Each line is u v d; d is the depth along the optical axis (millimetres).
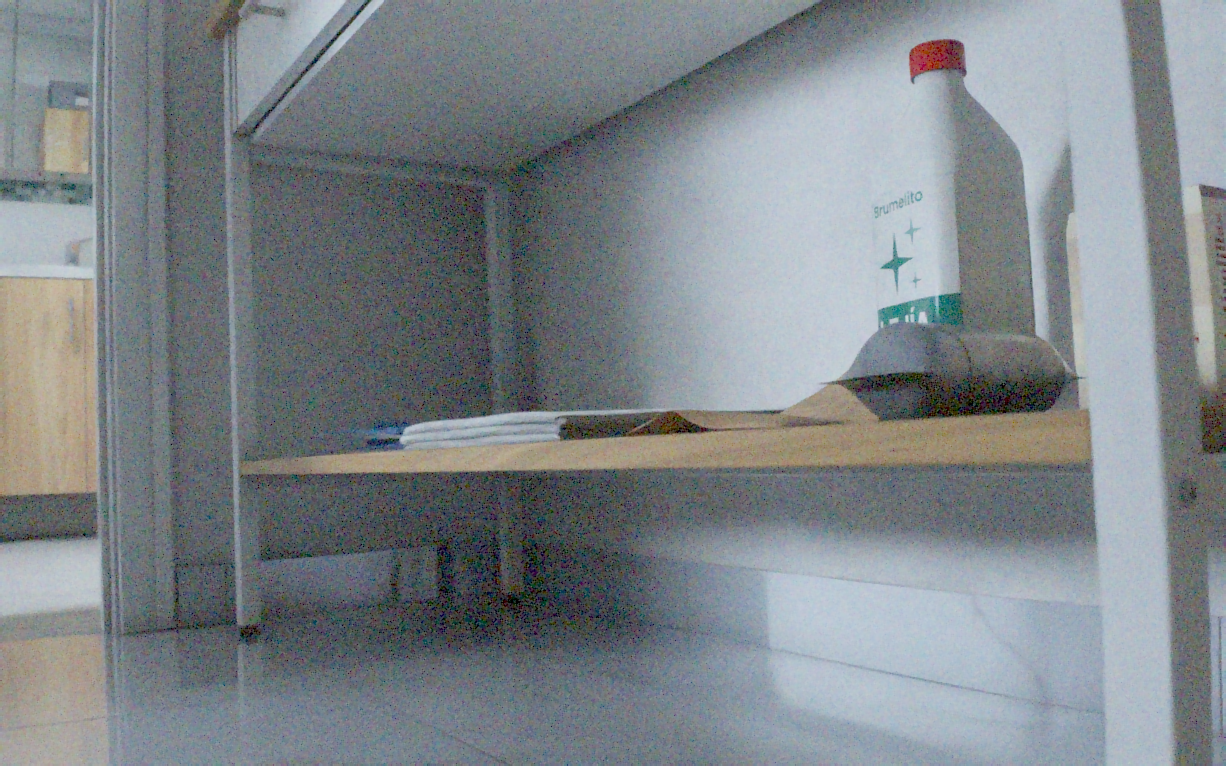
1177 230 337
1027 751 706
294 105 1234
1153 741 326
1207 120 723
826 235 1046
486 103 1254
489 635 1258
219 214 1492
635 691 936
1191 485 329
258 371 1505
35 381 3270
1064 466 768
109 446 1410
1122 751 335
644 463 569
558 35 1060
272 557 1497
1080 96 347
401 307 1619
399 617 1433
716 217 1193
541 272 1541
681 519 1254
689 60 1143
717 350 1193
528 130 1364
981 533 893
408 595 1584
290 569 1499
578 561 1439
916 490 952
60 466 3290
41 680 1082
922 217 732
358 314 1584
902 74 962
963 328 565
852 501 1019
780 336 1103
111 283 1413
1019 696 850
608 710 872
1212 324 598
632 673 1012
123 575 1387
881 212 778
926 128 741
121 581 1385
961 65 761
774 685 938
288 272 1536
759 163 1130
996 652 869
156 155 1438
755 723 813
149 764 762
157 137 1440
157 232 1432
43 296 3297
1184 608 326
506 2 978
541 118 1318
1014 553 866
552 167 1511
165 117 1452
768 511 1122
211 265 1482
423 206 1649
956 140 725
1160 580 325
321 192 1569
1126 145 333
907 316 749
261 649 1232
